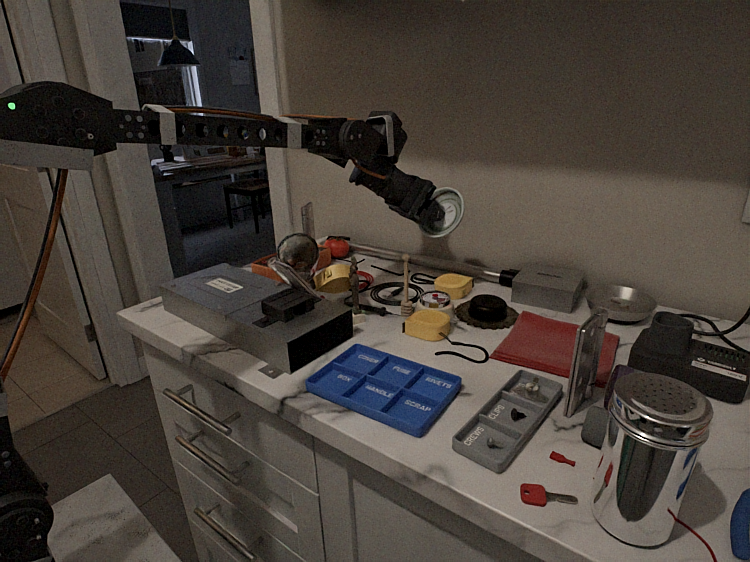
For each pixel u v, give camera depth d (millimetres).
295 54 1085
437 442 488
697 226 712
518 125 829
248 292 747
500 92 829
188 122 493
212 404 744
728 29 615
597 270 827
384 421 513
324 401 558
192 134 499
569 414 515
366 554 625
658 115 696
